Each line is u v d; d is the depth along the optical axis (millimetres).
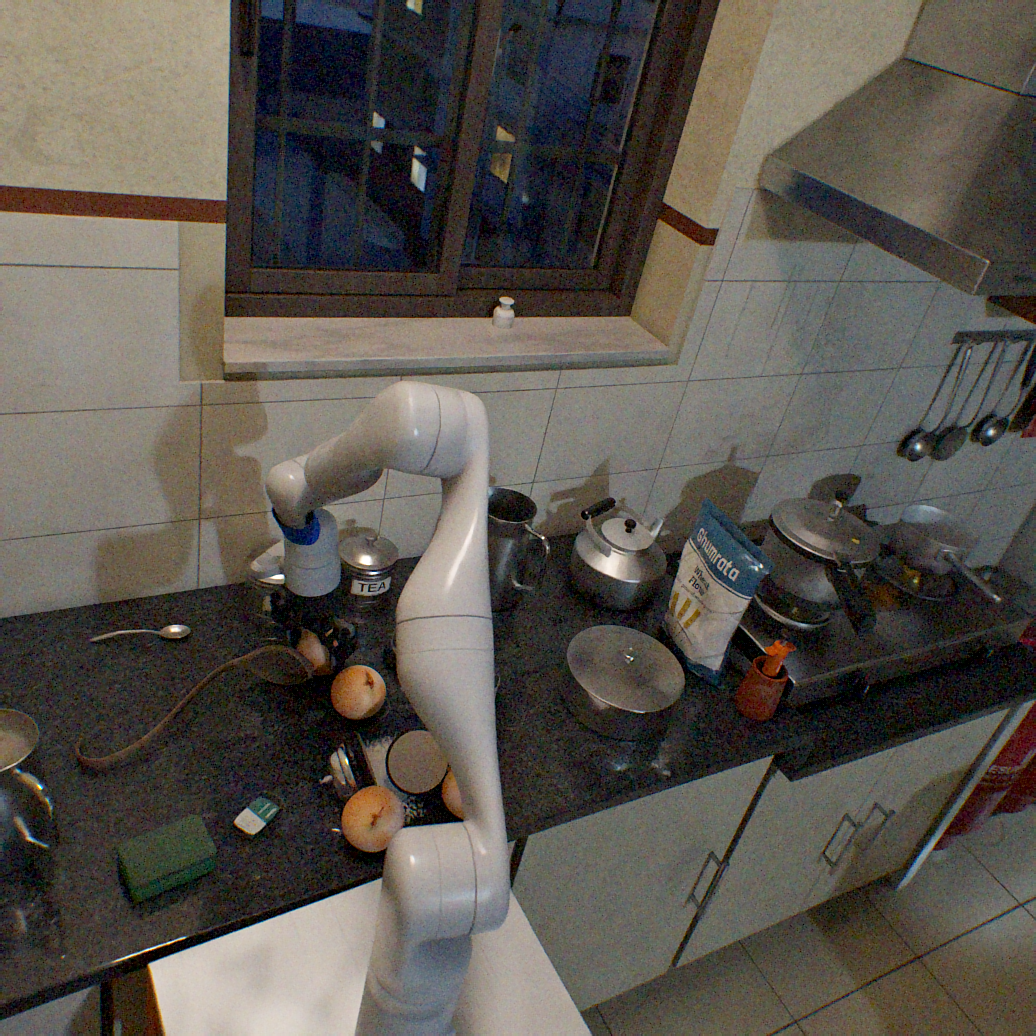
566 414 1696
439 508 1680
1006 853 2621
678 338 1733
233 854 1157
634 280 1772
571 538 1881
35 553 1359
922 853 2350
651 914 1786
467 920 797
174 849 1112
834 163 1503
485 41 1392
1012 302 2054
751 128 1539
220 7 1087
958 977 2262
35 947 1024
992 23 1464
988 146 1396
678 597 1590
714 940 2035
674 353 1750
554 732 1433
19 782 1032
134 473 1359
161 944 1052
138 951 1041
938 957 2295
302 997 1010
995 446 2507
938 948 2316
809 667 1701
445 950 863
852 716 1771
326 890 1144
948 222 1337
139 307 1227
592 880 1581
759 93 1508
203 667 1394
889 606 1924
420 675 841
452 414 902
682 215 1660
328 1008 1006
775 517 1768
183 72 1106
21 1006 991
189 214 1199
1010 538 2875
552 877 1504
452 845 809
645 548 1692
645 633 1679
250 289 1436
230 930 1092
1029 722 2311
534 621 1640
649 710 1418
